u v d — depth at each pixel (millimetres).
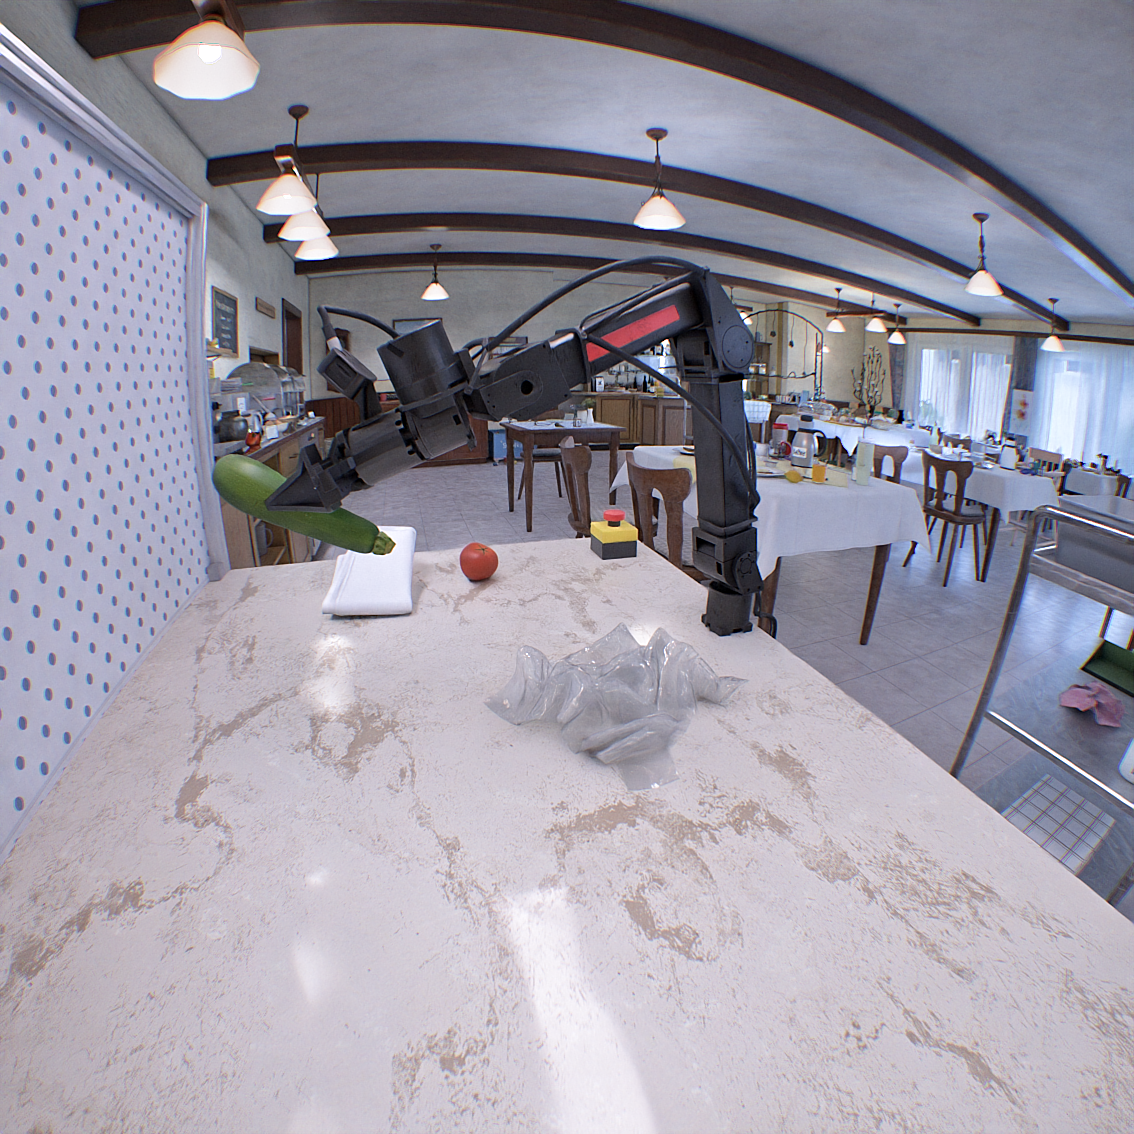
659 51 1510
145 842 317
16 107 231
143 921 249
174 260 663
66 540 430
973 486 2927
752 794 416
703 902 314
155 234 579
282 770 432
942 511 2945
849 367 8914
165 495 704
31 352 347
